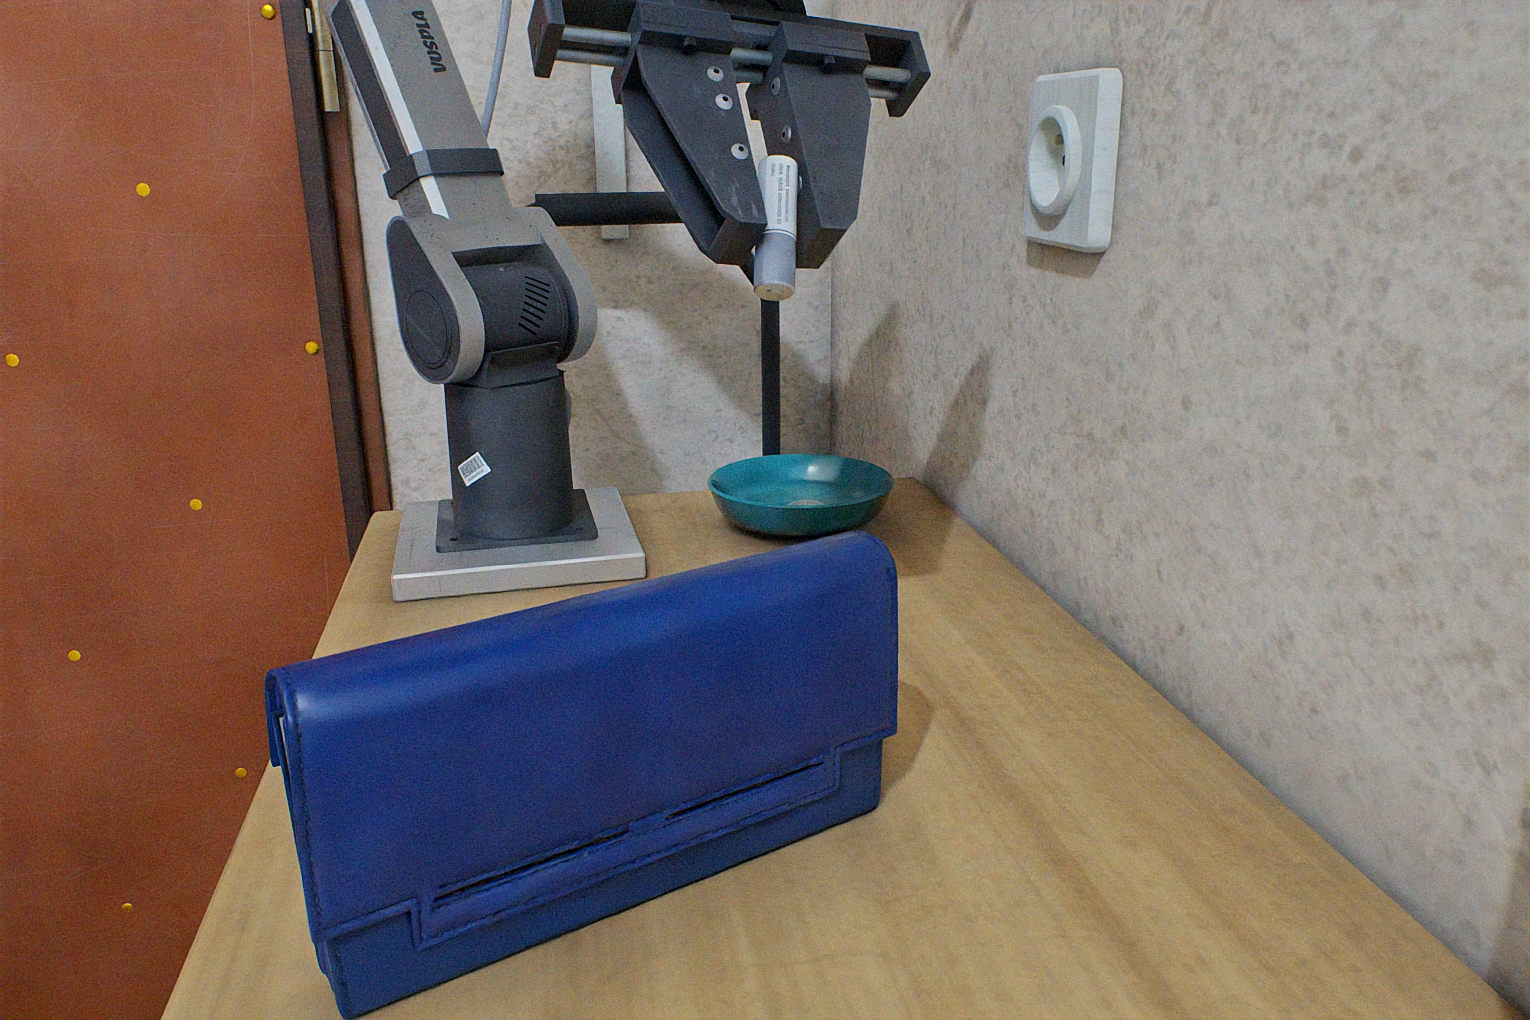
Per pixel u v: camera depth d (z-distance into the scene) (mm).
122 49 865
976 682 519
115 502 963
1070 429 591
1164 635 513
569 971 342
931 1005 327
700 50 407
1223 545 462
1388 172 359
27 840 1040
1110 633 563
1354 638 389
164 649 1006
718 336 1053
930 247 784
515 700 319
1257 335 431
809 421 1094
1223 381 455
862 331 965
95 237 905
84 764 1023
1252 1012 323
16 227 888
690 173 413
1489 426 327
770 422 982
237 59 887
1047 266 605
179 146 897
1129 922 361
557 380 649
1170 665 509
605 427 1059
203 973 343
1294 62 400
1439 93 337
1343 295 383
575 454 1062
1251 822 412
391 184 641
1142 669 534
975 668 532
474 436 637
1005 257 659
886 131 863
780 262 392
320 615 1029
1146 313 509
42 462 942
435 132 633
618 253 1015
